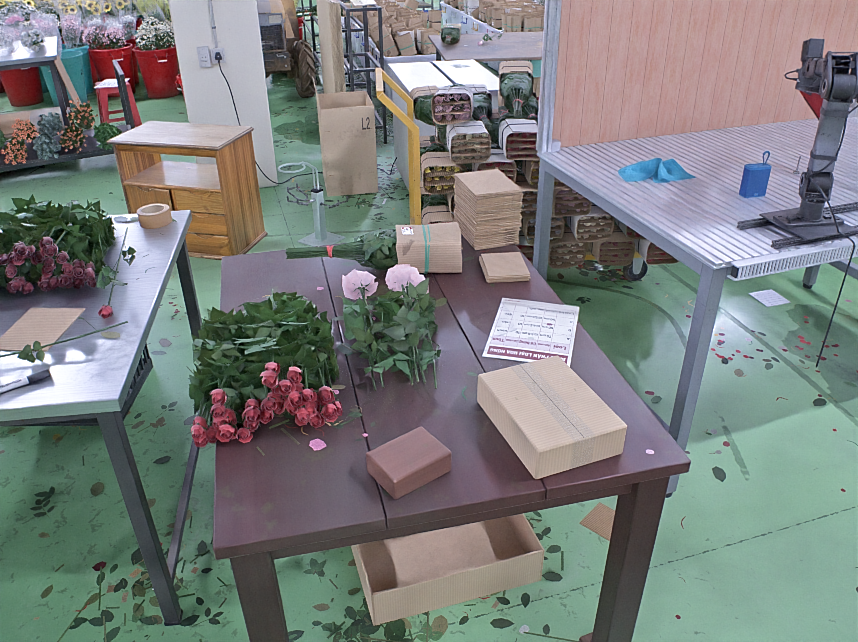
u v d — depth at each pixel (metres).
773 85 2.912
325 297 1.987
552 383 1.494
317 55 8.335
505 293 1.991
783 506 2.264
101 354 1.642
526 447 1.358
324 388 1.453
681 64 2.721
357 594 2.008
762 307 3.368
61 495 2.356
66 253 1.860
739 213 2.143
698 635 1.870
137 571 2.079
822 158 1.921
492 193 2.162
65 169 5.324
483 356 1.720
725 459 2.463
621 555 1.558
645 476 1.380
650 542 1.538
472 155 2.970
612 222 3.200
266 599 1.354
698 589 1.998
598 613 1.732
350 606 1.970
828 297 3.443
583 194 2.449
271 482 1.358
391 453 1.350
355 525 1.267
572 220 3.259
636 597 1.632
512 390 1.476
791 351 3.039
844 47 2.936
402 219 4.354
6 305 1.853
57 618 1.940
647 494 1.454
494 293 1.992
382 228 4.240
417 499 1.314
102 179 5.104
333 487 1.344
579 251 3.290
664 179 2.391
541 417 1.397
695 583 2.016
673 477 2.266
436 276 2.086
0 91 7.685
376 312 1.746
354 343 1.669
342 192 4.714
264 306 1.694
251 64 4.456
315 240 4.092
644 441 1.443
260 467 1.394
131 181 3.831
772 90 2.922
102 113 5.788
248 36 4.370
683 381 2.092
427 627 1.906
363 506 1.301
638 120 2.781
